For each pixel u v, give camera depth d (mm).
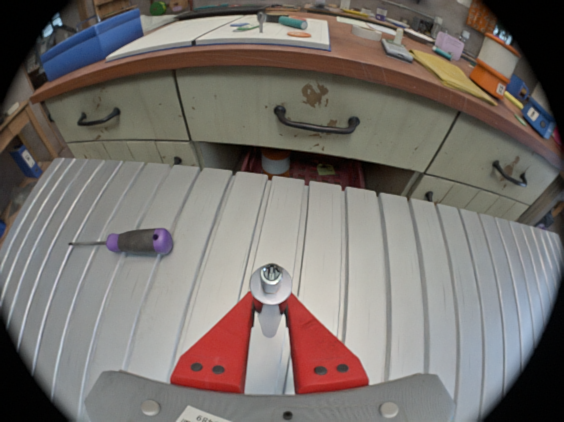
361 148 402
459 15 1347
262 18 266
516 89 370
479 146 322
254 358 211
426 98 289
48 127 1347
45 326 188
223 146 644
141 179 353
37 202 318
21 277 220
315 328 94
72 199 325
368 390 51
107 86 337
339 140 397
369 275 268
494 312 220
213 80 331
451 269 273
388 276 270
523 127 238
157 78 329
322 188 349
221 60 279
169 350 208
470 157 350
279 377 208
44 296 214
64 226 290
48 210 308
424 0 1397
